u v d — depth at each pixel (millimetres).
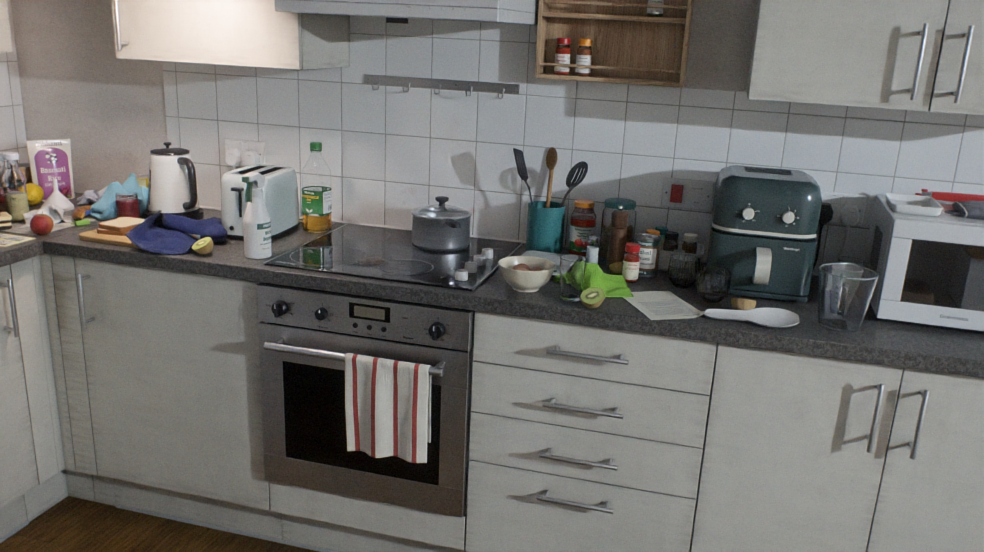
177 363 2406
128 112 2884
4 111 2911
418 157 2646
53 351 2515
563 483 2186
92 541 2529
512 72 2496
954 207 2076
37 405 2492
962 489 1921
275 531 2565
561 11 2414
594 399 2099
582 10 2398
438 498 2271
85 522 2621
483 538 2297
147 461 2537
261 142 2764
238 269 2236
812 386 1947
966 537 1949
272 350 2211
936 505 1947
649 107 2421
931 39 1904
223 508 2594
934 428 1900
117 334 2434
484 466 2234
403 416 2158
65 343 2494
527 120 2524
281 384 2303
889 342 1899
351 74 2628
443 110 2583
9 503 2515
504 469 2221
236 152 2779
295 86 2689
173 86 2803
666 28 2353
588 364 2077
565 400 2120
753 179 2096
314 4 2125
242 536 2593
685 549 2147
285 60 2327
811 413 1965
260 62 2348
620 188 2507
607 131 2471
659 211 2496
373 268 2249
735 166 2272
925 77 1928
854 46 1949
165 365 2419
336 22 2500
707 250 2490
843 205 2347
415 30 2537
